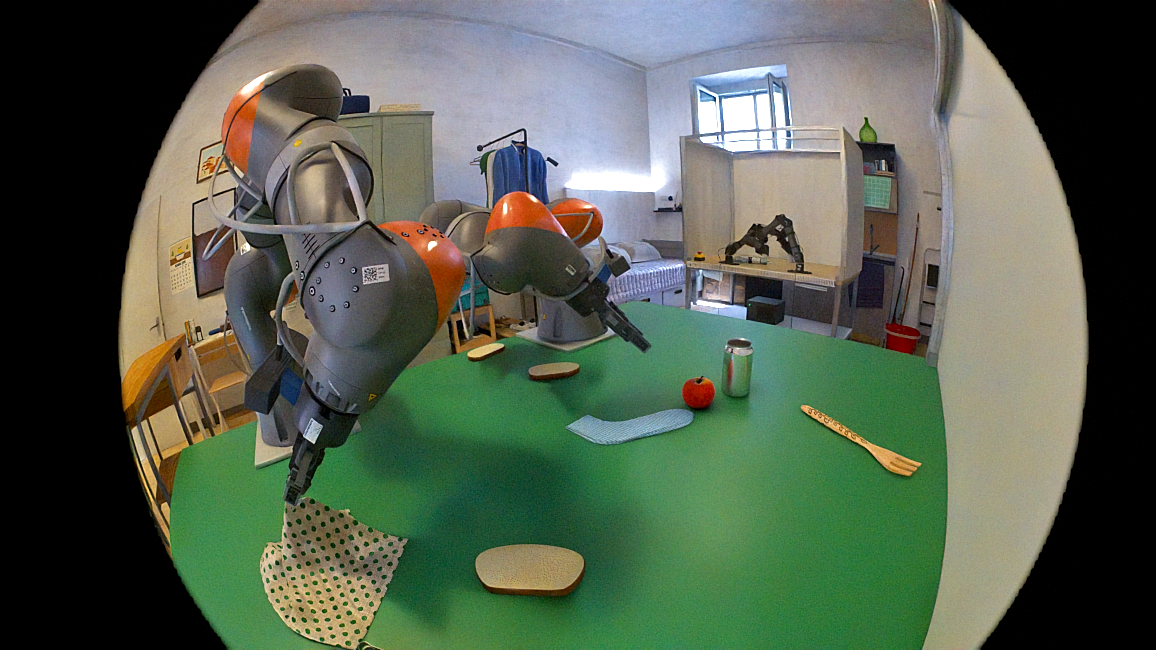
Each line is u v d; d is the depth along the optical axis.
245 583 0.255
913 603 0.250
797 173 2.993
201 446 0.526
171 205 1.181
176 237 1.342
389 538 0.424
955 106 0.451
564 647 0.297
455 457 0.630
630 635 0.310
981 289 0.433
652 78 4.611
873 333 3.100
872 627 0.247
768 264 2.938
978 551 0.188
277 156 0.264
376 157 2.148
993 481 0.226
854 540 0.381
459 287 0.363
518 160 2.871
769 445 0.625
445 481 0.563
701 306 4.798
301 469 0.289
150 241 0.990
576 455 0.638
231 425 1.938
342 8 1.667
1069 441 0.064
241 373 1.833
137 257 0.826
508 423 0.747
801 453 0.589
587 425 0.719
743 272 2.760
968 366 0.477
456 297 0.363
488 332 3.878
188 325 1.548
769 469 0.561
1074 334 0.081
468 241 0.688
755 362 0.994
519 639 0.304
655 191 5.214
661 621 0.325
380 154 2.163
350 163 0.303
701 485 0.544
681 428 0.706
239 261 0.486
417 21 2.370
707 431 0.689
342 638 0.246
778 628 0.290
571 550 0.418
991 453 0.261
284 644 0.198
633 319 1.451
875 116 2.795
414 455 0.629
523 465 0.612
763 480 0.537
